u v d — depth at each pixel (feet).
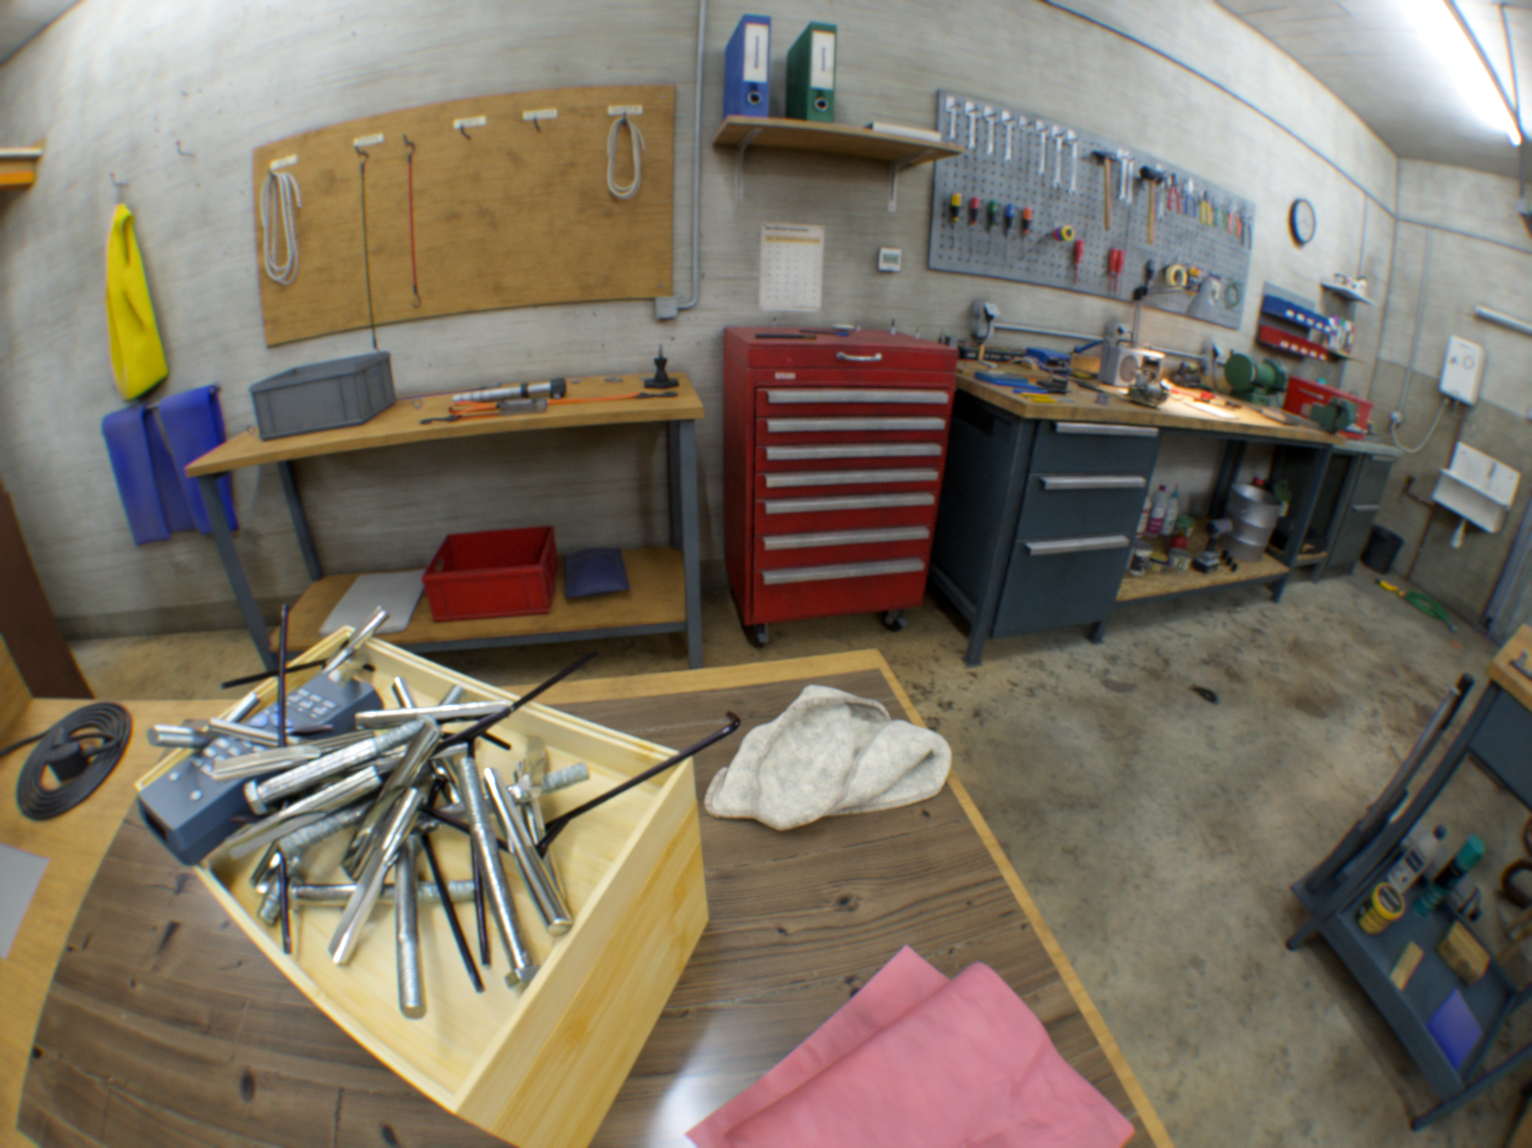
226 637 5.953
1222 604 7.623
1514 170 3.368
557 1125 0.544
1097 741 5.233
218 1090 0.489
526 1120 0.474
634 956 0.731
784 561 5.826
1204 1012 2.698
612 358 5.967
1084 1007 0.858
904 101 5.206
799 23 4.581
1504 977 1.409
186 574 5.573
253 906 0.553
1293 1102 1.862
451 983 0.544
